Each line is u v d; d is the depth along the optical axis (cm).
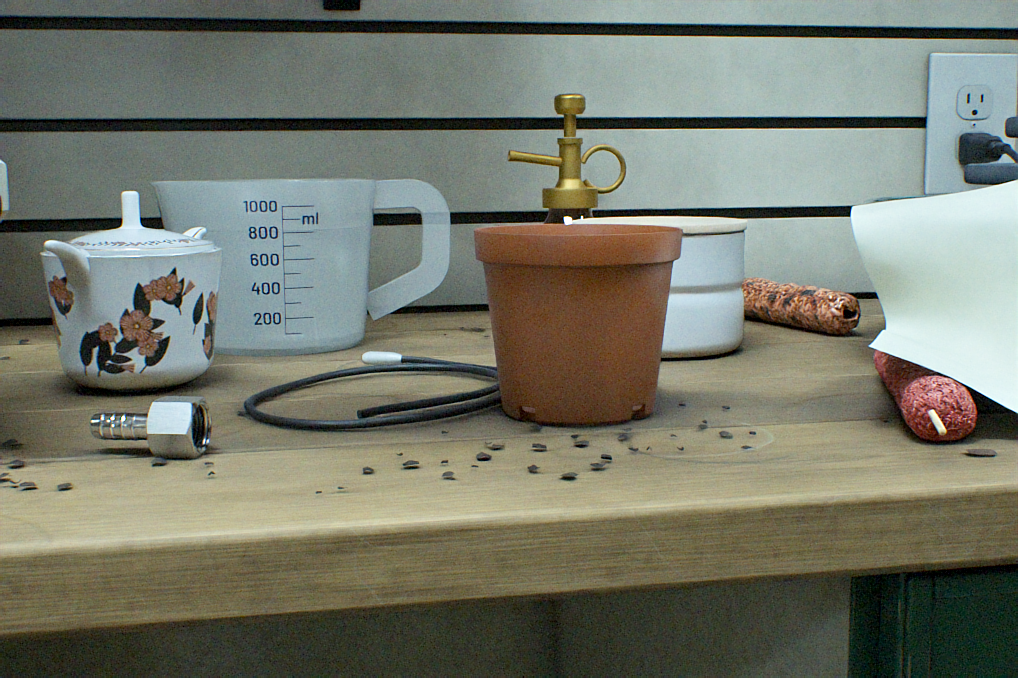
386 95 101.0
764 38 106.5
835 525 47.5
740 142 107.3
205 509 45.7
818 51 107.6
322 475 50.5
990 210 69.8
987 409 62.4
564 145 89.2
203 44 97.8
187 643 102.4
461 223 104.4
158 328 67.0
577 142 89.0
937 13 109.2
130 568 42.5
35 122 96.9
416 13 100.6
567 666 104.5
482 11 101.6
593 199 89.2
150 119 98.6
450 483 49.1
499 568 45.1
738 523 46.7
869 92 109.0
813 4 106.9
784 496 47.1
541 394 59.1
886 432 57.5
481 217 104.7
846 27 108.3
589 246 56.5
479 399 66.2
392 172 102.0
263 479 50.0
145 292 66.2
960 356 69.7
